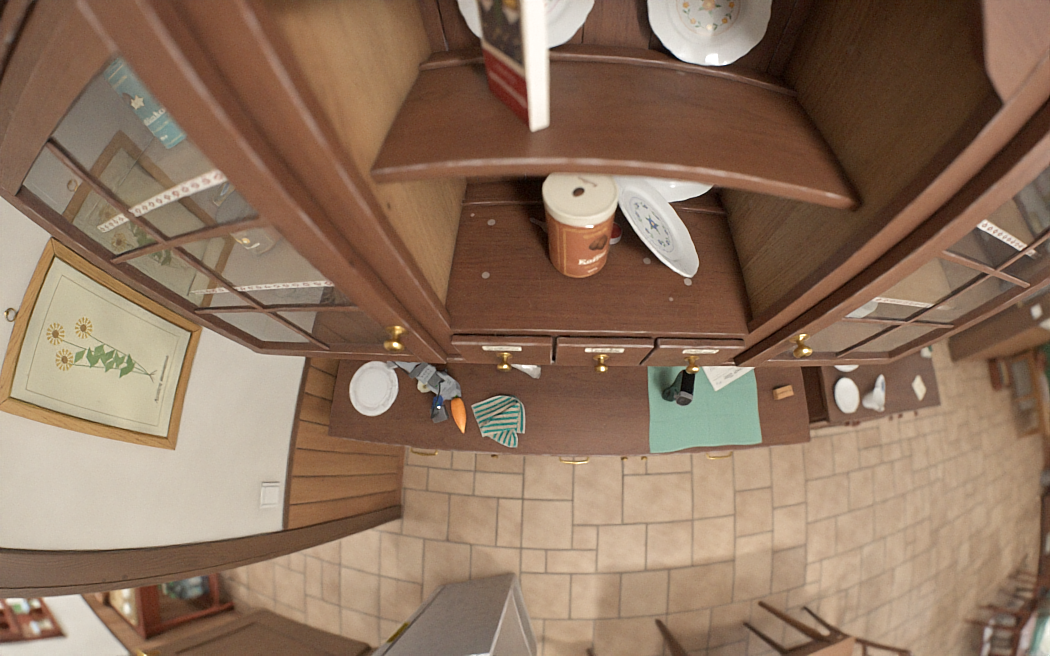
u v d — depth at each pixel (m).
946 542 1.266
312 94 0.159
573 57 0.329
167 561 0.376
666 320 0.504
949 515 1.346
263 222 0.232
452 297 0.530
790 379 1.005
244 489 0.685
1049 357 1.117
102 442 0.300
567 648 1.397
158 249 0.243
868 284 0.277
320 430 1.072
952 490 1.418
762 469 1.701
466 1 0.285
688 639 1.367
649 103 0.298
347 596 1.497
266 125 0.159
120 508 0.308
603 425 0.985
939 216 0.170
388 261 0.329
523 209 0.591
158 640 0.683
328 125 0.184
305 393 1.002
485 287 0.535
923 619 1.062
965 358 1.719
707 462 1.743
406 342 0.511
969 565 1.106
